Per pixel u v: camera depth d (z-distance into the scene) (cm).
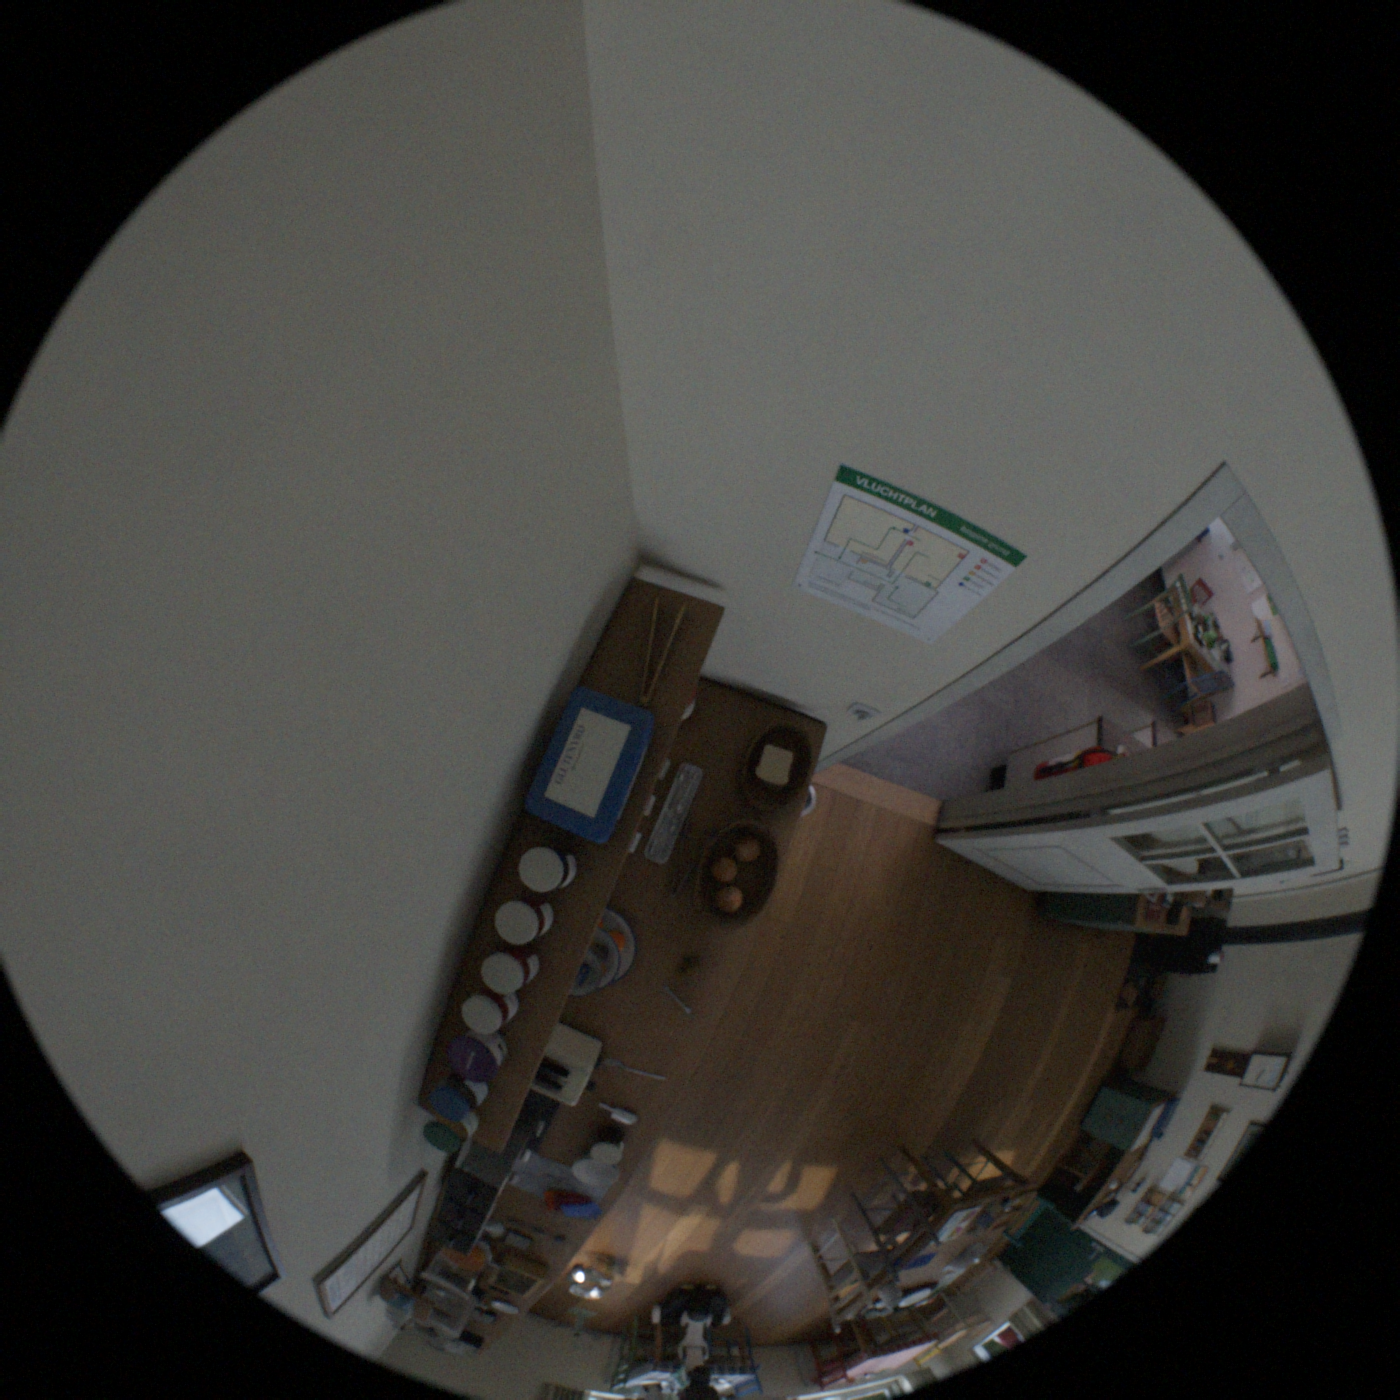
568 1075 77.3
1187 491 17.9
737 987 176.2
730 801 119.5
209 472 9.6
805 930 185.1
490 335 23.4
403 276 13.3
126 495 5.1
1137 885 94.8
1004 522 40.4
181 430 6.8
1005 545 43.1
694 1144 142.3
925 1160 118.2
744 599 84.6
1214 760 45.2
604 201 21.3
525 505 40.3
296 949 22.6
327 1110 22.4
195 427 7.5
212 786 14.7
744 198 18.9
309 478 16.3
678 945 106.2
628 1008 99.7
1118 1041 125.5
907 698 92.9
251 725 17.5
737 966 103.9
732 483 56.9
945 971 172.1
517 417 32.2
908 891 189.1
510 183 13.2
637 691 75.2
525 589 47.4
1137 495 24.1
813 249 22.2
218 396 7.8
